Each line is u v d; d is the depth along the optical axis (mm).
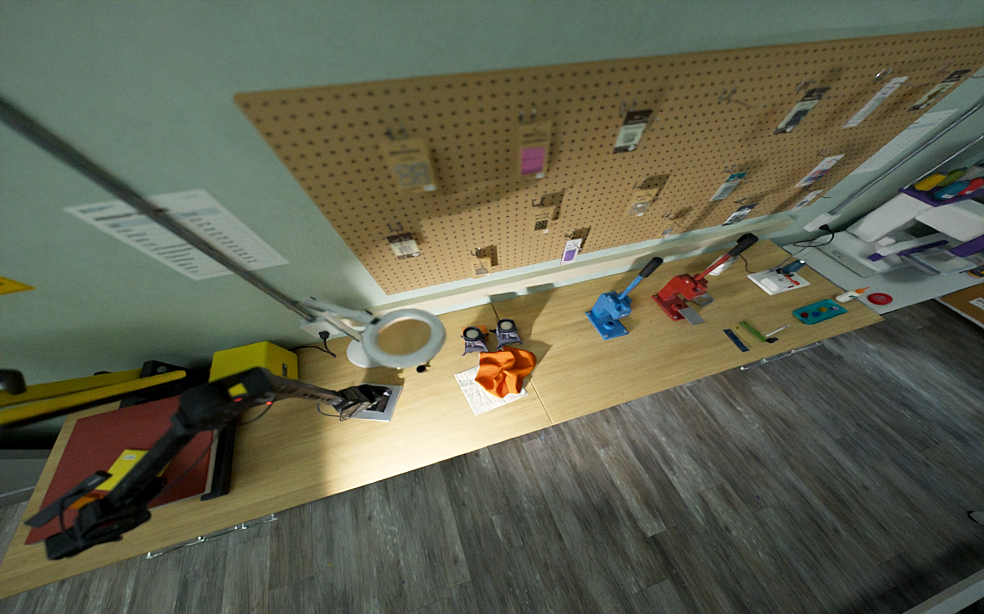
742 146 892
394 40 476
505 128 631
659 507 1563
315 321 1072
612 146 754
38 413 580
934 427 1811
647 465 1682
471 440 1021
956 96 1017
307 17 427
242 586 1375
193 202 608
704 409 1873
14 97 415
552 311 1354
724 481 1635
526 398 1110
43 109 433
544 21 510
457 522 1522
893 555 1448
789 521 1528
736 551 1456
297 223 722
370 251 838
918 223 2259
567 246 1031
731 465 1683
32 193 519
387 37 471
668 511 1552
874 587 1379
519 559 1435
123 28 389
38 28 371
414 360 627
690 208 1114
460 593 1363
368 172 631
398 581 1387
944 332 2224
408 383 1145
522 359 1202
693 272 1504
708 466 1680
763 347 1244
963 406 1889
